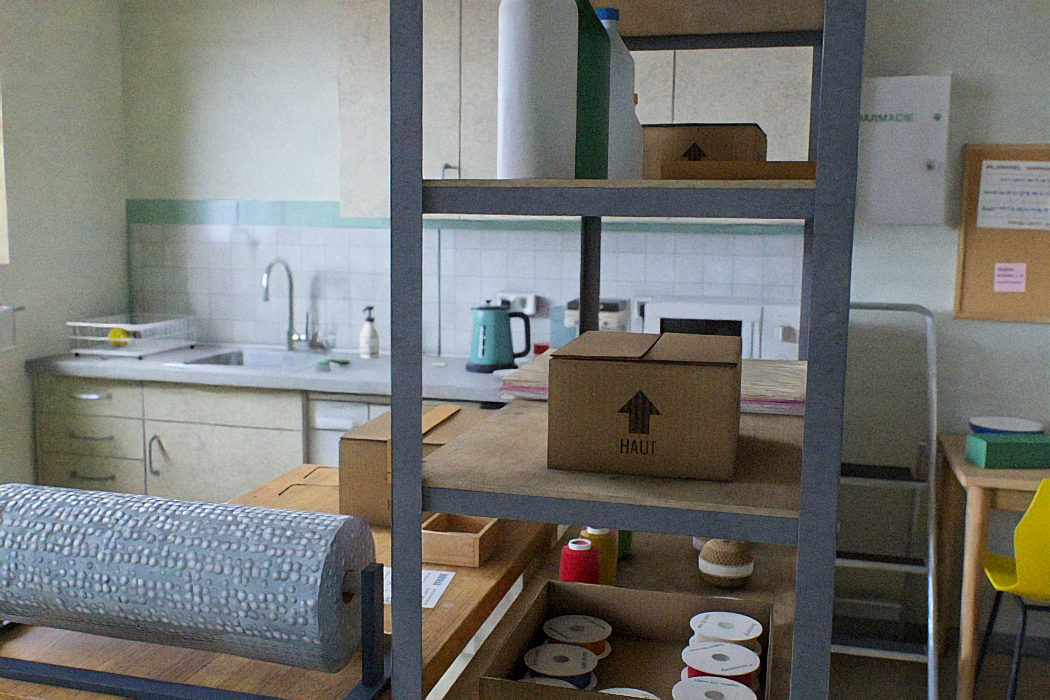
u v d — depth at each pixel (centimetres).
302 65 381.9
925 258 333.5
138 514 121.4
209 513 120.5
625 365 108.0
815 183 93.0
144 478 353.4
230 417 341.7
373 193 345.4
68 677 119.4
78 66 378.1
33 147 357.7
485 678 115.6
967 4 321.3
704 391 106.3
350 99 343.4
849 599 353.2
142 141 403.3
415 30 100.8
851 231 92.5
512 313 342.9
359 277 385.3
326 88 380.5
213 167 396.6
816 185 92.8
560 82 105.9
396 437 106.6
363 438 182.0
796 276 343.9
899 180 318.6
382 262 382.1
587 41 123.6
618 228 358.2
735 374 105.4
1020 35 318.5
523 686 114.5
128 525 120.2
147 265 408.5
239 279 398.5
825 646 97.6
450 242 374.2
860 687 316.2
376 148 343.1
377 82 340.2
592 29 123.9
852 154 91.6
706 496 101.5
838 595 354.1
